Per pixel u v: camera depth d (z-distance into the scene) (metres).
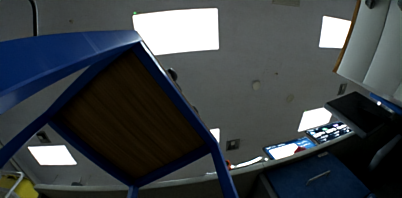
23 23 1.486
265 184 0.570
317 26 2.270
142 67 0.340
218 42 2.166
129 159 0.458
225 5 1.952
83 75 0.297
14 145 0.207
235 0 1.937
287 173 0.587
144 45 0.310
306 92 2.885
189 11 1.917
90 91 0.341
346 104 0.786
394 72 0.292
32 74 0.056
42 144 2.425
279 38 2.280
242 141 3.164
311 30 2.290
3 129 2.094
